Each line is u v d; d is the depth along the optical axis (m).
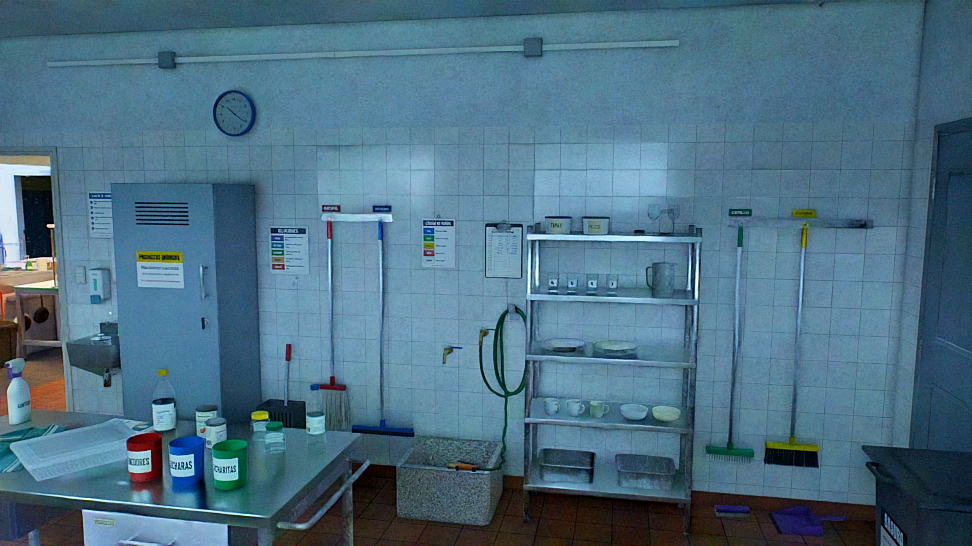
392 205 4.176
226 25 4.184
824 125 3.673
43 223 15.733
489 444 4.190
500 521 3.820
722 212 3.821
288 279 4.361
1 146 4.647
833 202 3.708
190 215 3.929
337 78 4.151
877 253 3.696
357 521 3.810
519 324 4.112
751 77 3.714
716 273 3.865
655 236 3.499
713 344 3.912
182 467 2.124
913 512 2.096
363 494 4.153
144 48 4.367
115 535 2.050
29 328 7.685
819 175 3.706
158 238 3.984
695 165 3.820
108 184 4.527
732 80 3.734
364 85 4.124
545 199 3.998
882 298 3.717
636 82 3.829
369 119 4.142
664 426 3.611
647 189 3.883
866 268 3.715
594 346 3.760
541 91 3.932
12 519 2.128
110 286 4.599
